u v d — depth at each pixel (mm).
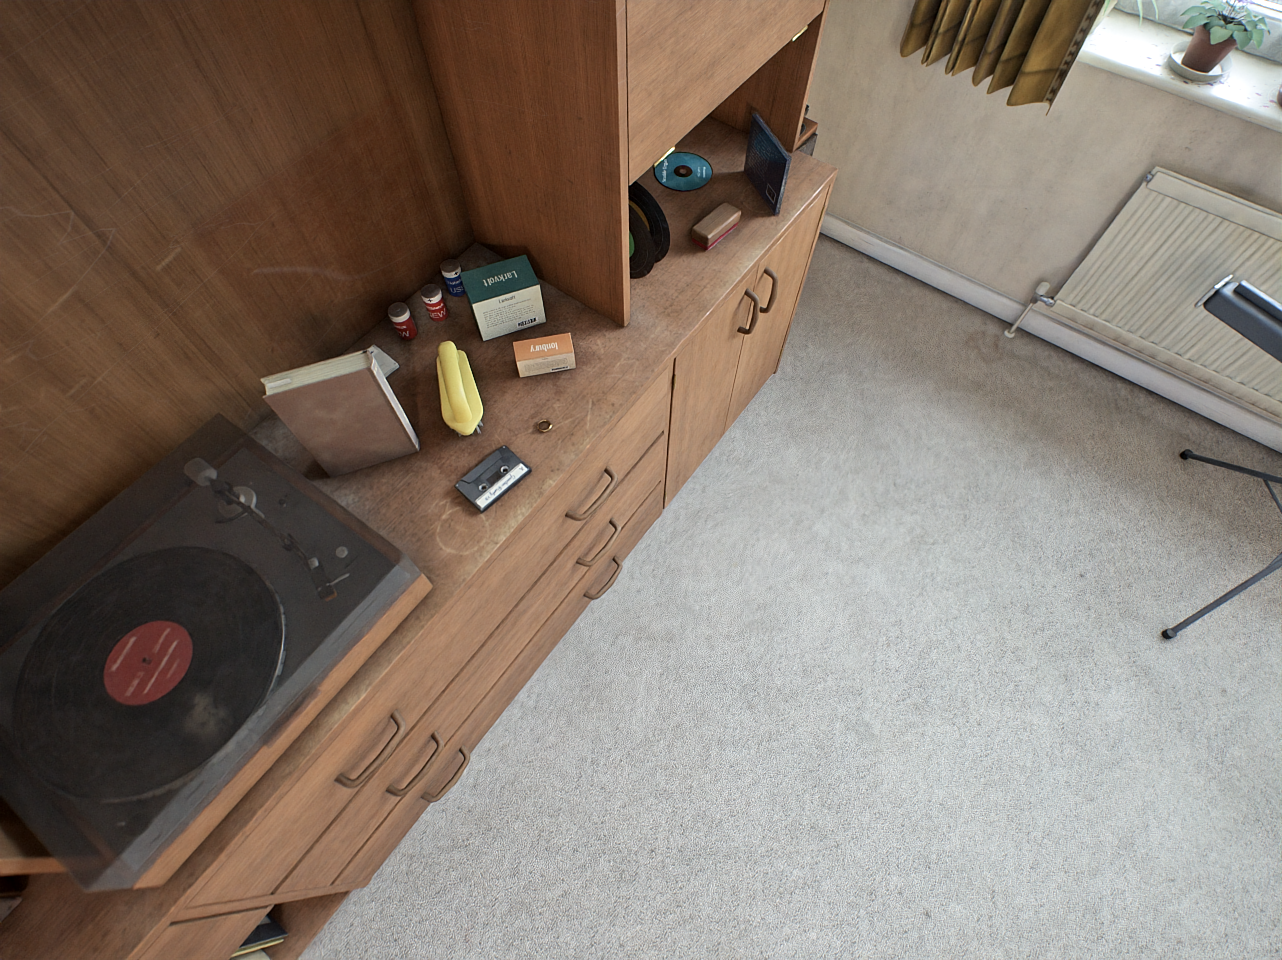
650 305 1193
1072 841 1459
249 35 763
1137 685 1615
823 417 1971
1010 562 1761
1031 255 1952
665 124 927
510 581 1095
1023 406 1994
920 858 1442
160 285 830
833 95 1960
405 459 1043
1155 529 1809
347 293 1078
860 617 1689
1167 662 1642
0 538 834
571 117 876
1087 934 1380
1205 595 1722
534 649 1424
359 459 1013
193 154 781
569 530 1200
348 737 907
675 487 1693
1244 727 1572
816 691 1604
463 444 1056
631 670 1624
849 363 2064
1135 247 1716
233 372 982
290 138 866
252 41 769
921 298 2191
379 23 882
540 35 808
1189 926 1387
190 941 846
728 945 1367
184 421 959
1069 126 1659
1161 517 1825
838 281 2224
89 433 856
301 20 800
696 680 1614
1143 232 1676
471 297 1080
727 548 1775
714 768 1523
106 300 788
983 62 1496
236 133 808
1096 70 1546
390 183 1032
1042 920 1390
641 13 760
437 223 1158
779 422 1962
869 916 1392
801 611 1696
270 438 1059
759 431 1947
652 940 1370
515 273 1105
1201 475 1888
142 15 674
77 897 769
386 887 1410
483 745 1542
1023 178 1811
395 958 1353
